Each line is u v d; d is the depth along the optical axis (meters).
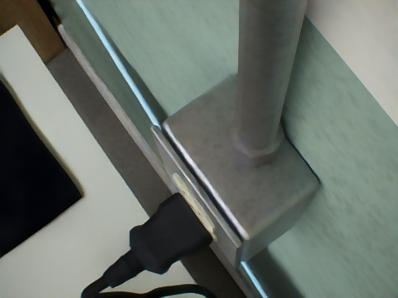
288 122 0.289
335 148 0.252
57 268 0.570
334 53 0.195
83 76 1.433
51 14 1.367
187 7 0.321
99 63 1.101
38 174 0.586
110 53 0.820
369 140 0.214
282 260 0.591
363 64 0.182
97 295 0.376
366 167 0.233
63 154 0.596
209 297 0.549
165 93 0.593
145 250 0.360
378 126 0.200
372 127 0.205
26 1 1.204
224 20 0.278
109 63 0.924
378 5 0.153
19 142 0.595
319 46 0.203
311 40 0.205
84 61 1.336
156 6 0.387
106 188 0.586
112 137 1.394
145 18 0.444
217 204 0.300
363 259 0.320
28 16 1.250
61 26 1.356
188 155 0.305
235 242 0.293
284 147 0.303
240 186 0.299
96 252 0.572
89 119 1.407
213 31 0.306
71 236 0.577
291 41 0.180
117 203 0.583
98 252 0.572
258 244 0.345
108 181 0.588
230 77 0.314
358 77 0.190
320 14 0.187
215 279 1.310
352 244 0.322
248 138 0.271
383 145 0.206
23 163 0.590
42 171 0.587
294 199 0.297
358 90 0.197
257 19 0.166
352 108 0.210
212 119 0.308
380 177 0.226
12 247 0.571
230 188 0.299
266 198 0.298
